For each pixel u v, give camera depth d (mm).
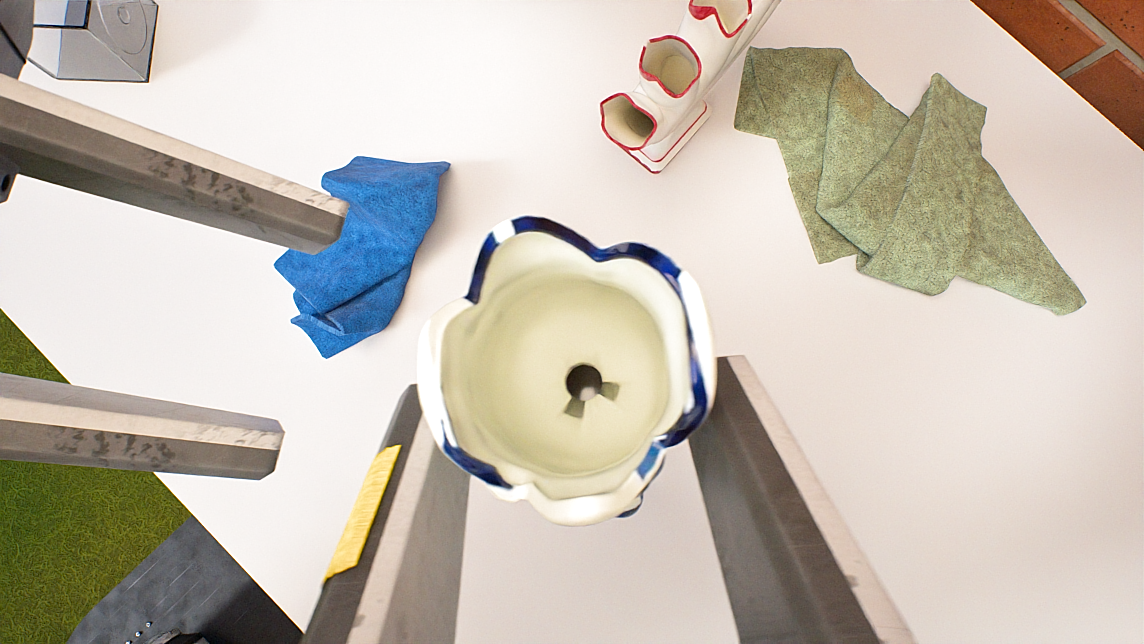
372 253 477
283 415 473
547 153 525
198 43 520
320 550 458
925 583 485
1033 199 550
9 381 97
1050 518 501
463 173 517
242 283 488
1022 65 574
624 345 138
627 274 86
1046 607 489
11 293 474
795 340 512
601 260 86
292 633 996
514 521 471
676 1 559
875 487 496
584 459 128
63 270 480
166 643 875
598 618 464
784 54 543
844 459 498
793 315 516
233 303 485
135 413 93
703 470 94
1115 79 626
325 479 467
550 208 517
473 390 101
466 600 459
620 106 420
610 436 134
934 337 521
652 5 557
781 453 74
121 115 505
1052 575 493
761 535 65
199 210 103
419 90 527
